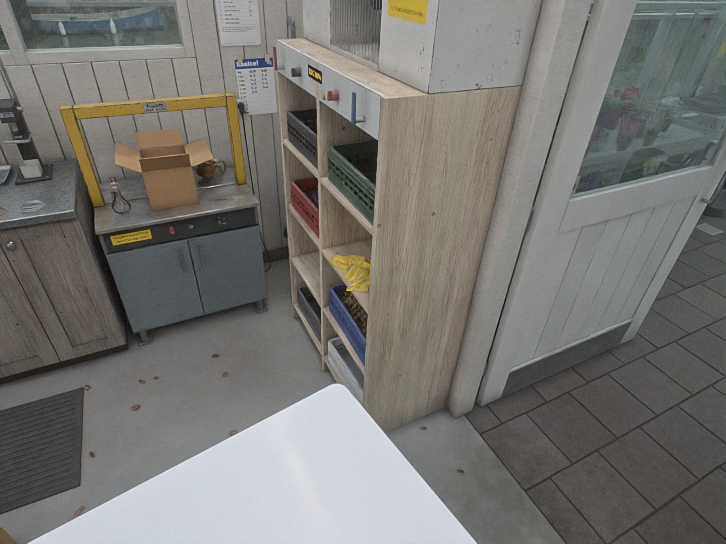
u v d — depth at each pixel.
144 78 2.218
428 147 1.281
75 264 1.997
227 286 2.476
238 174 2.386
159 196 2.122
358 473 1.018
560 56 1.224
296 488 0.984
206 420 2.080
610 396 2.296
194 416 2.095
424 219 1.430
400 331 1.694
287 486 0.987
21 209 1.829
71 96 2.124
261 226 2.979
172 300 2.365
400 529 0.923
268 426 1.109
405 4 1.179
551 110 1.320
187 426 2.050
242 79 2.426
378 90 1.199
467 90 1.240
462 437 2.062
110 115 1.970
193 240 2.234
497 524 1.750
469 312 1.835
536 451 2.019
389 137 1.202
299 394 2.224
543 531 1.736
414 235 1.449
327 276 1.994
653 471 1.964
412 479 1.012
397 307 1.609
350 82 1.289
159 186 2.097
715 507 1.842
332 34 1.633
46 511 1.721
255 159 2.716
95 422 2.047
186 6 2.137
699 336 2.699
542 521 1.767
